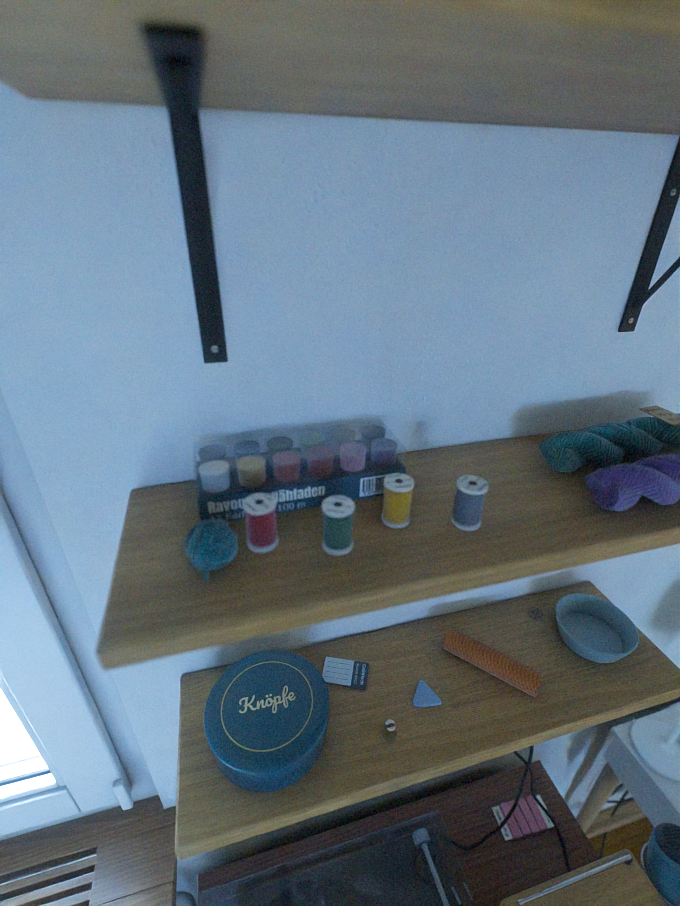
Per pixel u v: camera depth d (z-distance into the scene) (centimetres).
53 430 41.3
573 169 42.6
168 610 32.5
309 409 47.3
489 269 45.2
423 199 40.3
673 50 19.0
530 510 43.3
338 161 37.1
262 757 47.5
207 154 34.5
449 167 39.6
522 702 58.4
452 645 63.5
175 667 60.6
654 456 44.3
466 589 36.7
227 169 35.3
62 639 54.6
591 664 63.3
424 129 37.6
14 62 21.8
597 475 42.4
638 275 49.7
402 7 15.0
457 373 50.1
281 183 36.7
